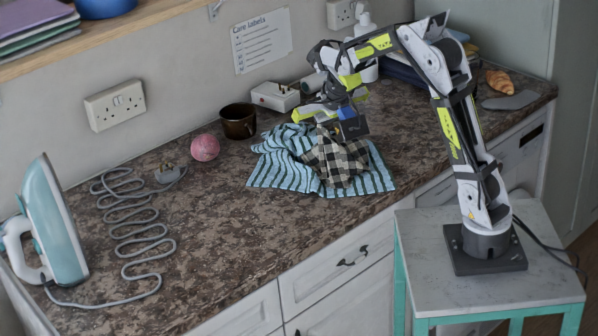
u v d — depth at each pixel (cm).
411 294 128.1
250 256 145.8
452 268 132.3
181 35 178.3
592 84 223.4
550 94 194.5
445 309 123.5
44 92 159.2
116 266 146.5
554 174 229.1
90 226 159.1
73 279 141.3
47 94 159.9
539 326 240.3
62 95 162.6
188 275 142.3
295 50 206.3
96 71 166.2
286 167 170.1
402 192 163.4
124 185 172.2
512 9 200.6
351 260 161.3
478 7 210.2
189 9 147.4
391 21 229.1
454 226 140.4
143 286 140.6
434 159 170.1
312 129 185.6
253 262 144.1
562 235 255.4
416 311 123.8
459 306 123.8
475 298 125.0
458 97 123.2
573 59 207.3
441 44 121.0
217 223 156.2
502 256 131.5
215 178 171.3
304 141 168.7
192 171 174.8
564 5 189.8
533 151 204.2
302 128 173.2
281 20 198.1
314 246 149.4
